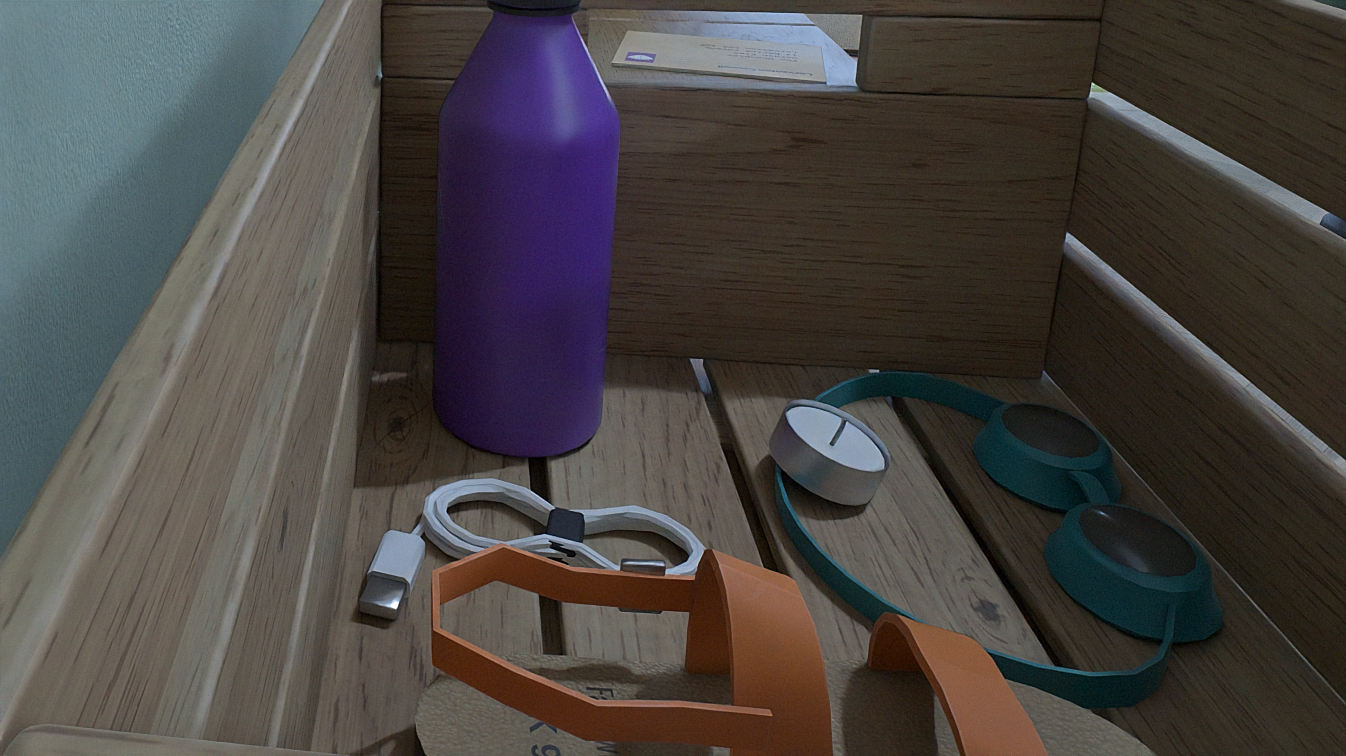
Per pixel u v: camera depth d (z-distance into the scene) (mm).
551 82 405
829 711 266
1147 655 338
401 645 344
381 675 333
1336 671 319
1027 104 456
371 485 418
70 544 113
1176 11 400
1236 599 360
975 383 482
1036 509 403
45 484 123
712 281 491
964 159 465
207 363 164
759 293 490
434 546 386
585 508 405
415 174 497
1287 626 339
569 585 311
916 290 481
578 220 410
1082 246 1663
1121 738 293
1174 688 326
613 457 434
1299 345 337
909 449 437
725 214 483
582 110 406
